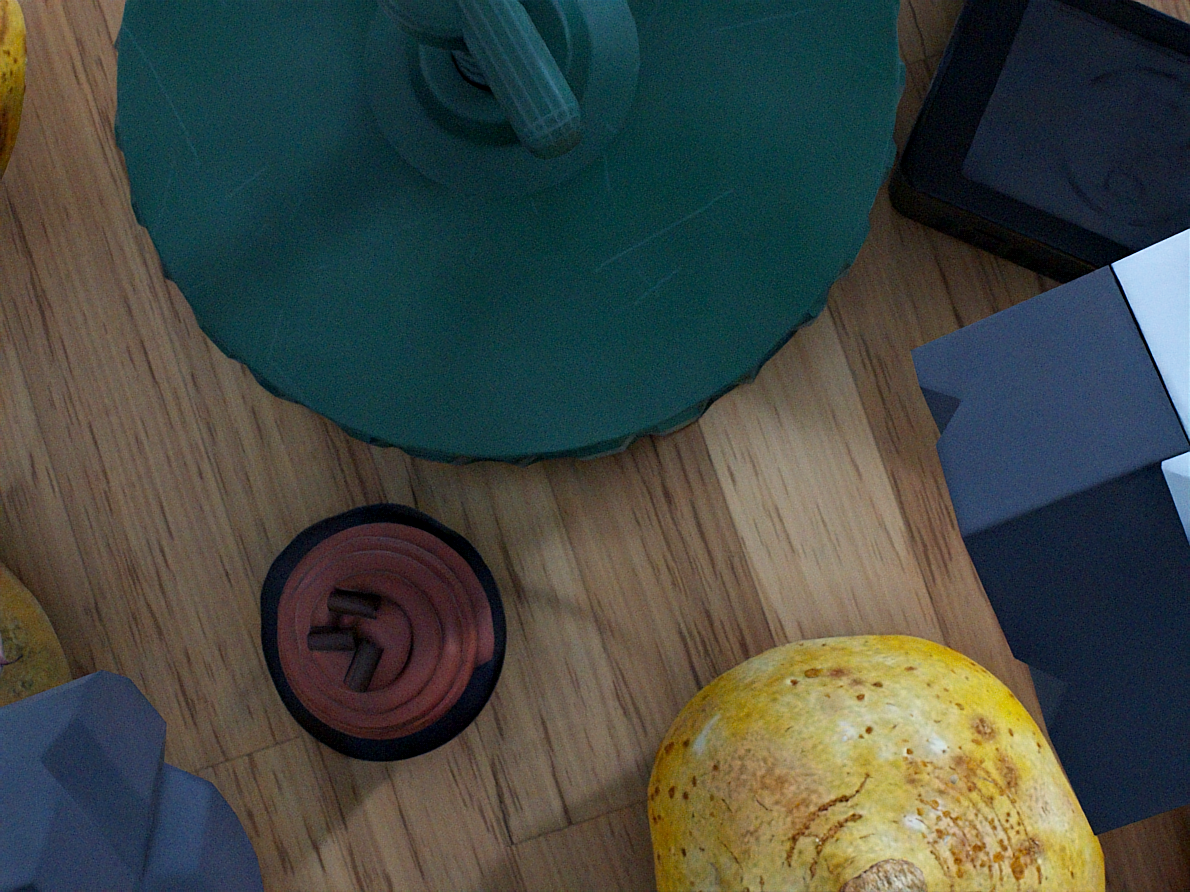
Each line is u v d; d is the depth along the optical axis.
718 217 0.469
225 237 0.476
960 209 0.538
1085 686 0.084
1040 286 0.576
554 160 0.470
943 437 0.086
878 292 0.579
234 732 0.583
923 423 0.576
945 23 0.582
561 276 0.471
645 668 0.577
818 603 0.575
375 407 0.472
